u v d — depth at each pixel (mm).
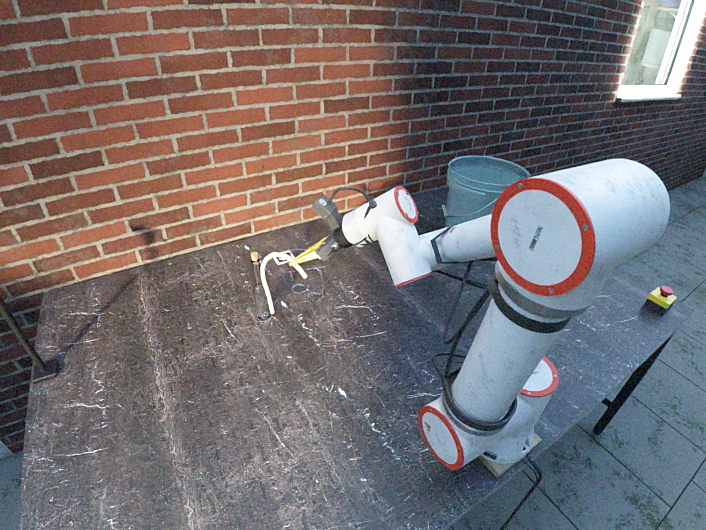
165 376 912
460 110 1767
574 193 306
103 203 1165
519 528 1282
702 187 4278
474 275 1302
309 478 721
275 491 697
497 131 1980
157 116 1124
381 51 1404
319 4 1199
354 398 881
